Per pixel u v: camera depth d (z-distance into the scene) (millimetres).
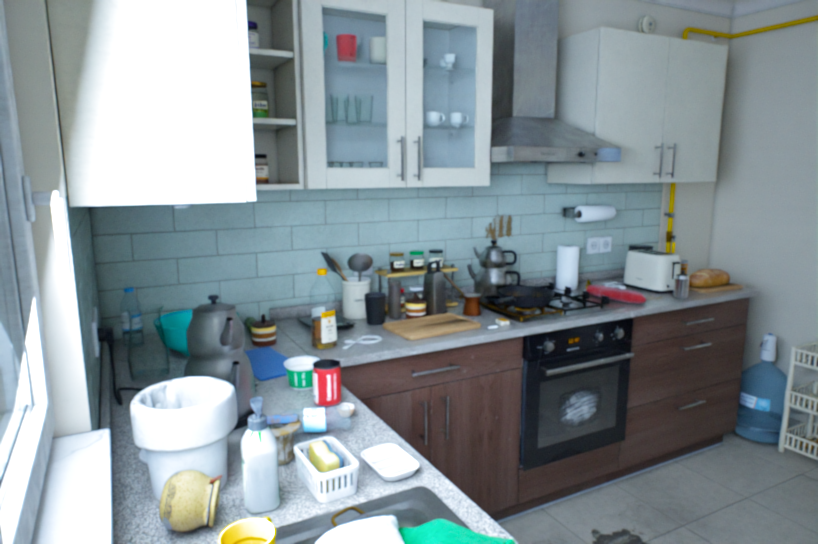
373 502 1049
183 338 1827
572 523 2459
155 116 1043
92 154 1006
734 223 3508
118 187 1033
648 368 2669
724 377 2966
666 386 2753
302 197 2359
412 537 904
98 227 2030
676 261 2826
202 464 1052
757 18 3280
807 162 3113
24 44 888
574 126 2740
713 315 2837
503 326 2257
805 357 3053
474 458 2258
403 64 2119
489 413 2258
